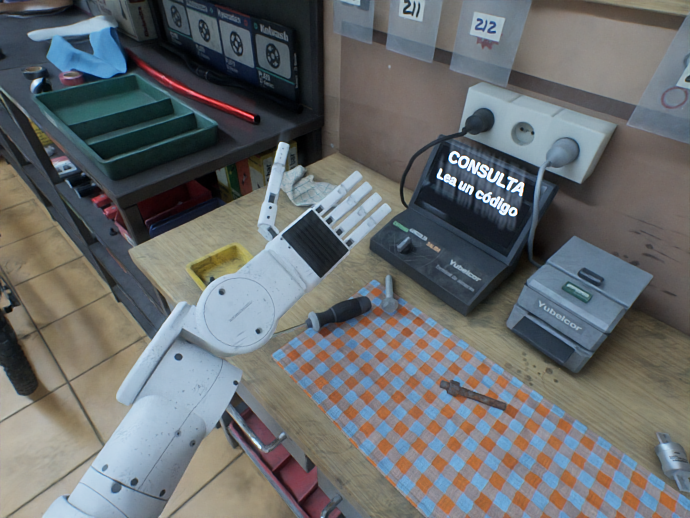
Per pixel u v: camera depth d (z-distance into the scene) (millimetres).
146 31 1407
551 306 562
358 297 652
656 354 625
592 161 595
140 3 1354
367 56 845
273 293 427
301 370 584
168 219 1078
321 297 688
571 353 559
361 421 532
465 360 605
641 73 542
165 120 966
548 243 757
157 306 1045
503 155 736
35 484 1279
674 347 636
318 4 849
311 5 858
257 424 1264
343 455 501
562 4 566
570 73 599
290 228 503
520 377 588
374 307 674
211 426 391
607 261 605
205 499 1259
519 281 730
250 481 1300
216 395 392
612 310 535
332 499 554
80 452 1349
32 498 1252
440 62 736
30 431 1395
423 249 721
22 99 1030
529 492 476
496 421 538
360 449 506
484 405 554
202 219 830
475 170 701
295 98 1037
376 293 697
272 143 946
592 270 590
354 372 584
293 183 881
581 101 606
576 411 553
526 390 572
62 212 1728
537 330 586
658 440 528
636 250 653
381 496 469
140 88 1081
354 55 869
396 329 642
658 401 568
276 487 1140
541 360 610
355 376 580
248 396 675
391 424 530
